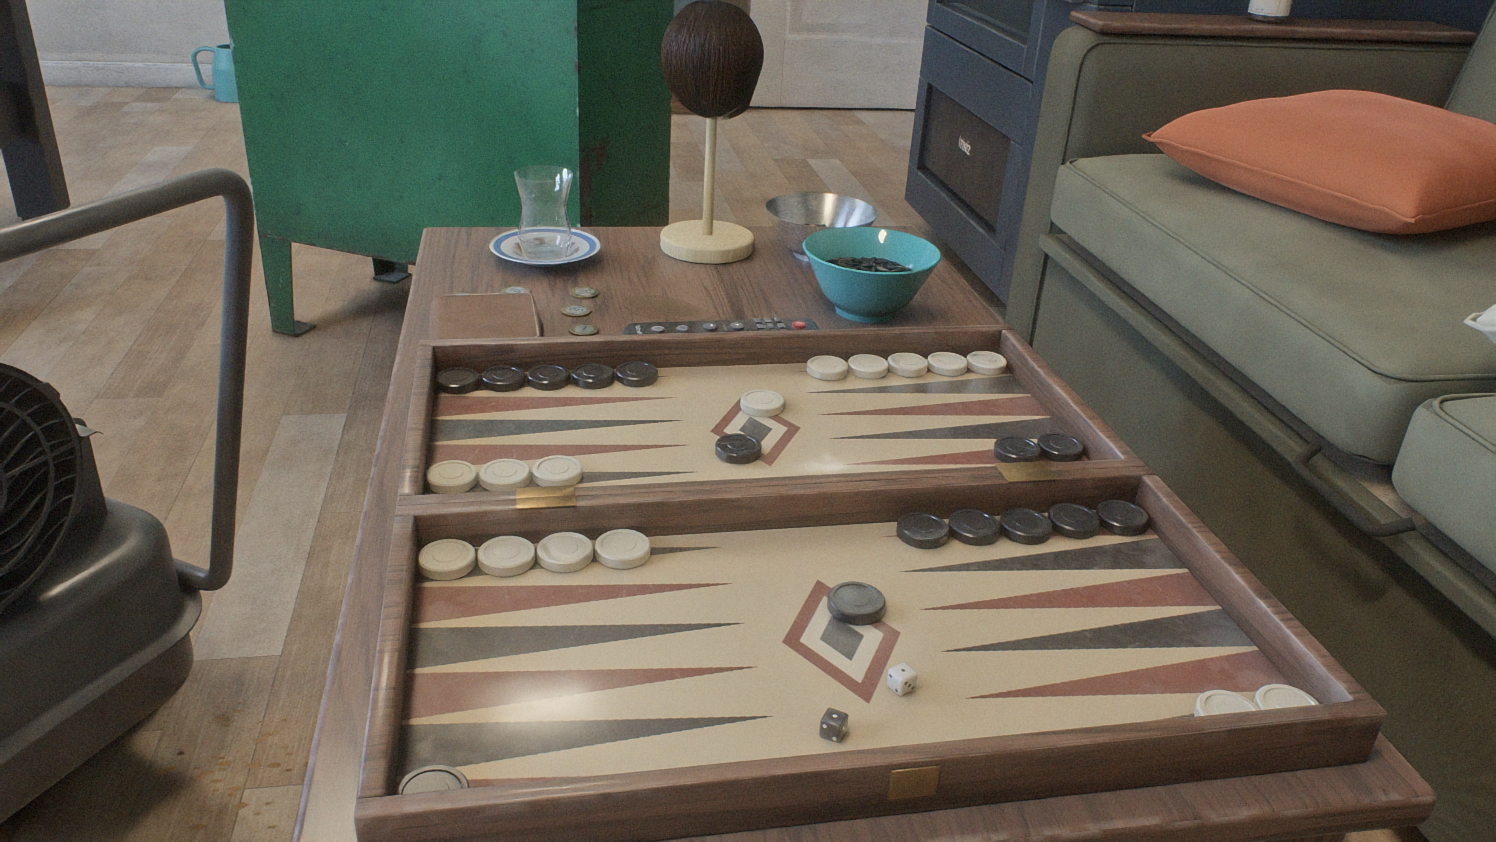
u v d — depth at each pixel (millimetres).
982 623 676
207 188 815
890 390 947
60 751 953
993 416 915
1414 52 1739
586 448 835
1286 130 1404
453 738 571
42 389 860
